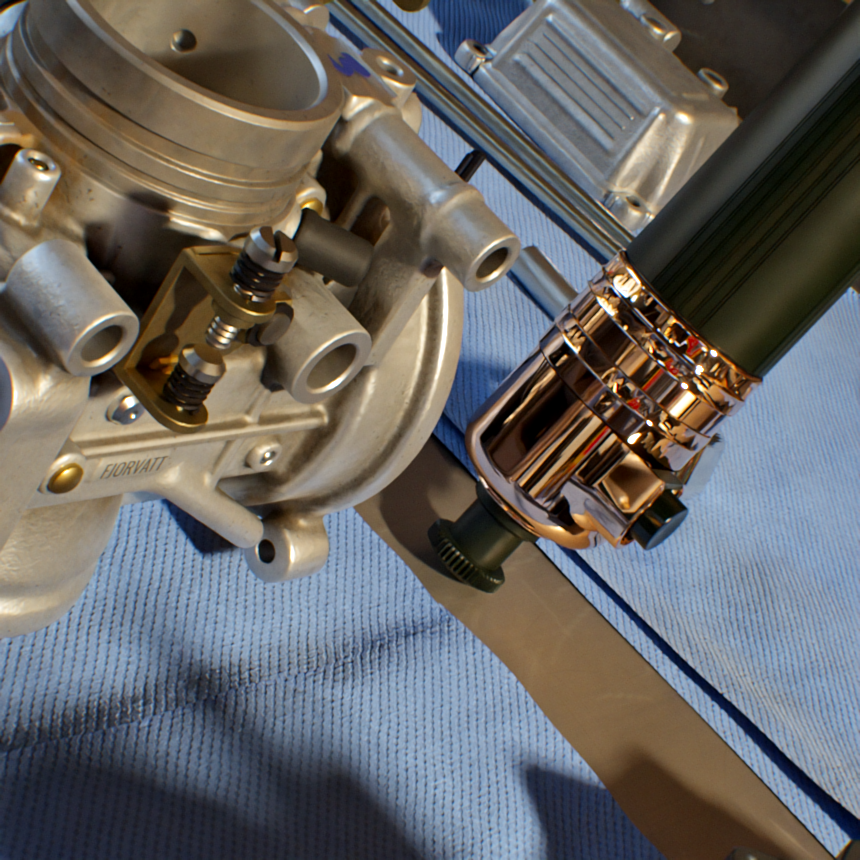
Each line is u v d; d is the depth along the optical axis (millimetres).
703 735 433
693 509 497
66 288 277
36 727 335
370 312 344
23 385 278
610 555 463
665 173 607
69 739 338
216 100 296
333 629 395
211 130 298
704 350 396
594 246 575
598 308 404
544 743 399
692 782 418
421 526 437
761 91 700
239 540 363
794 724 448
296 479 362
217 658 371
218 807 344
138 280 310
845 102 386
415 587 417
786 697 458
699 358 397
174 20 333
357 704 381
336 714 376
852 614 502
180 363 296
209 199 306
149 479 338
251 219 313
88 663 354
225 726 359
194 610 377
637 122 604
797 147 389
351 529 422
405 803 368
